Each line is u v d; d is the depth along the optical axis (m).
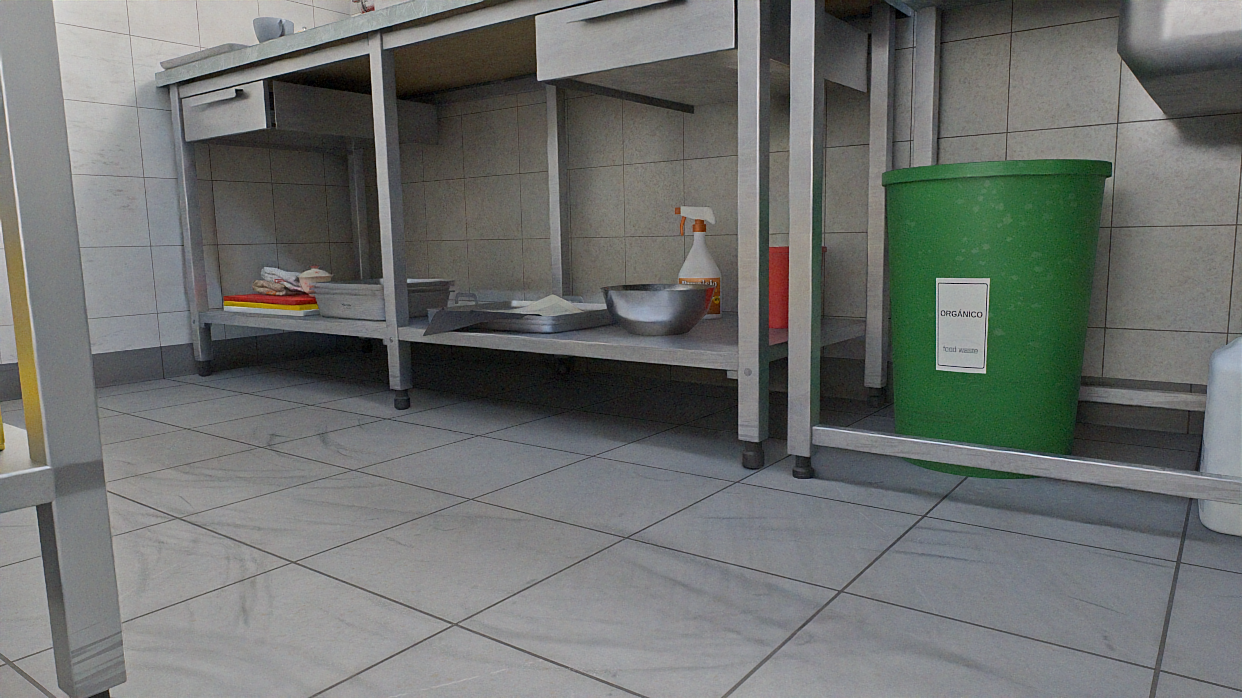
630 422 1.788
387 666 0.780
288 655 0.804
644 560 1.023
